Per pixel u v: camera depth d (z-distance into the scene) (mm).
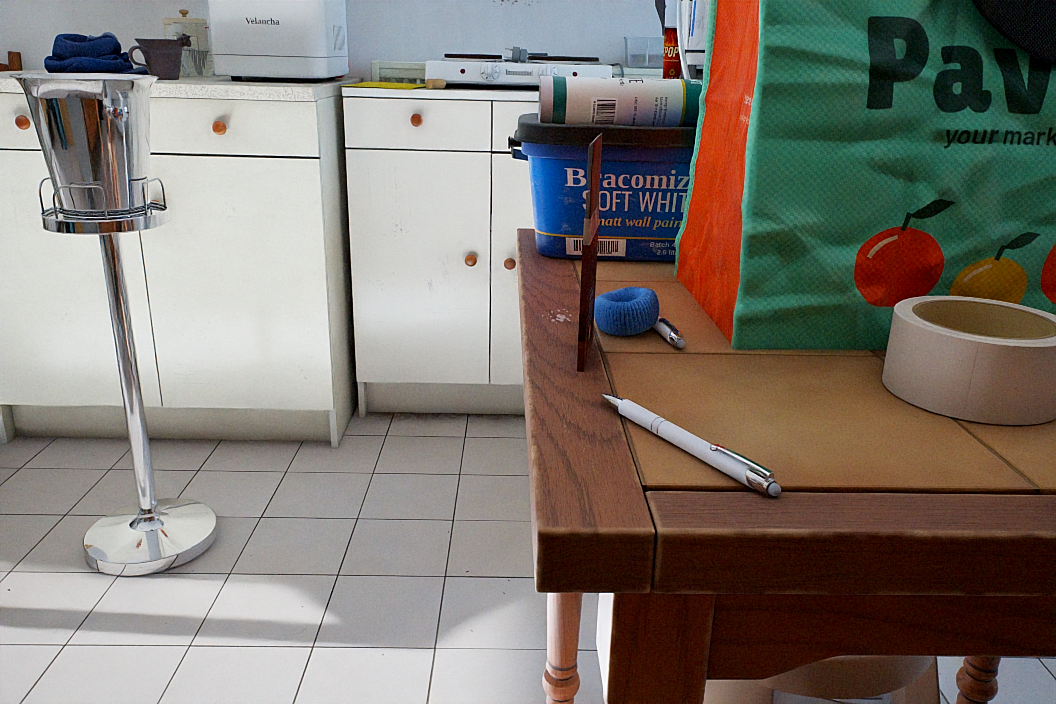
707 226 706
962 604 464
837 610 463
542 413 501
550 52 2341
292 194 1881
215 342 1994
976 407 502
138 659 1382
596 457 449
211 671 1359
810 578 393
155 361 2009
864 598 461
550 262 853
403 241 2106
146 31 2313
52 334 1983
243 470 1991
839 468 445
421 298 2155
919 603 463
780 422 499
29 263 1927
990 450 473
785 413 511
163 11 2296
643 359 594
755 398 532
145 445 1624
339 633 1452
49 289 1948
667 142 811
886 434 487
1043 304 612
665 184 833
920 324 519
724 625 465
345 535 1739
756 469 417
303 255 1927
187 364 2012
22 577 1583
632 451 460
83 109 1345
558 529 382
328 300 1977
